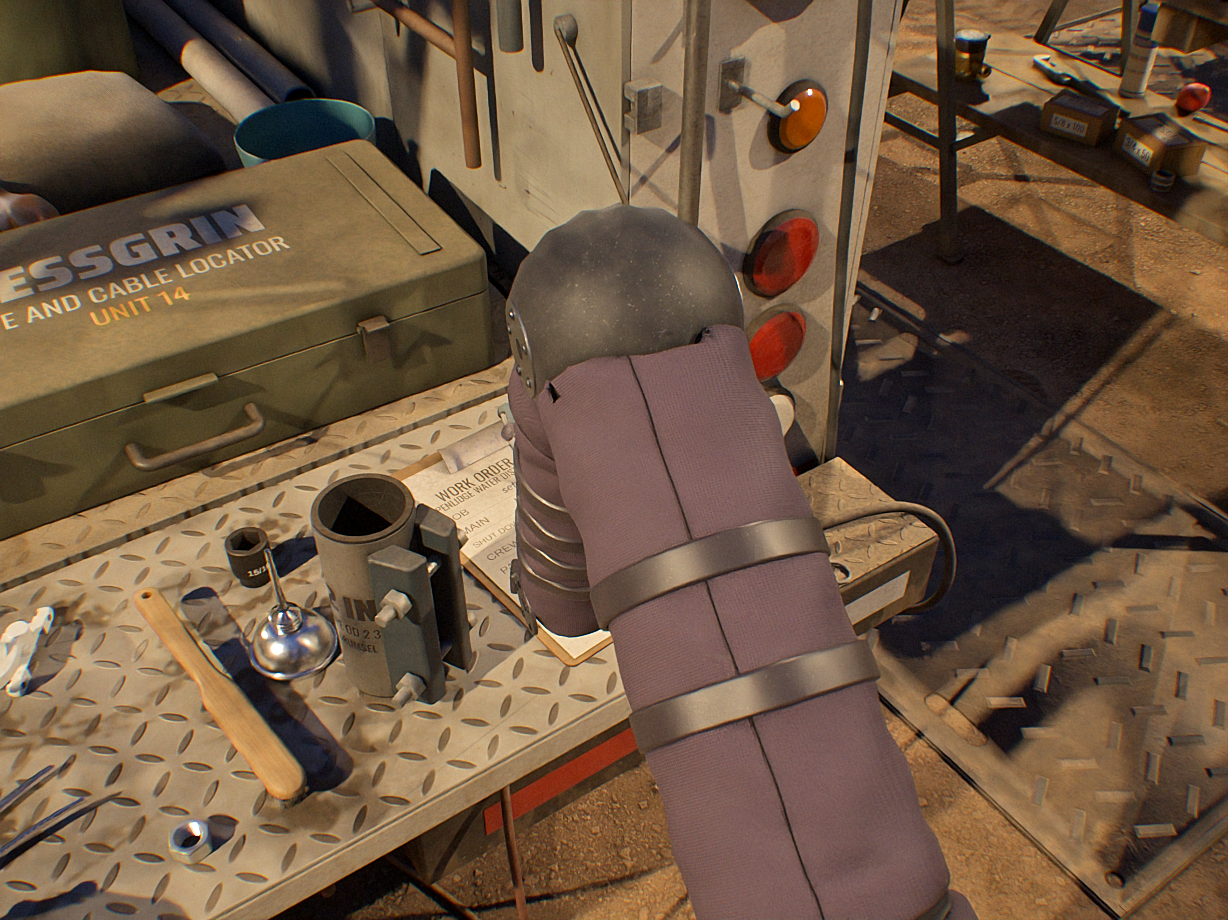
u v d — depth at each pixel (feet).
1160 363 9.080
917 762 6.361
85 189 5.087
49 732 3.174
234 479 3.944
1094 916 5.691
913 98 12.702
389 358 4.120
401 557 2.854
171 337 3.710
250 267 4.020
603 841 6.012
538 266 1.512
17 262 4.053
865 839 1.303
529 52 4.036
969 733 6.503
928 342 9.278
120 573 3.621
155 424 3.774
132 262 4.045
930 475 8.092
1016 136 9.617
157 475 3.890
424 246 4.104
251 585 3.558
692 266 1.485
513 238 4.714
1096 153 9.267
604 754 4.486
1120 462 8.183
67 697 3.265
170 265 4.031
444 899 5.782
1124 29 10.503
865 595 4.986
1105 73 10.434
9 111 5.126
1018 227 10.633
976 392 8.789
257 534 3.534
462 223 5.092
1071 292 9.825
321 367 3.988
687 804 1.369
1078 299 9.744
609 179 3.909
